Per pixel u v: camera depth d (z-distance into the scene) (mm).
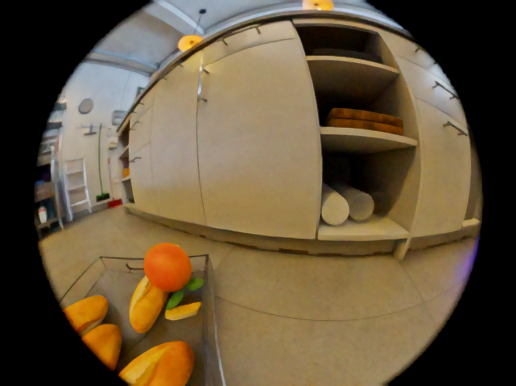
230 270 346
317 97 422
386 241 287
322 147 459
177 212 491
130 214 894
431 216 162
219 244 490
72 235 300
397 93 163
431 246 192
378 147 309
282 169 309
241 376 73
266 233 366
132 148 573
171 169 447
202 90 322
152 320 127
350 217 391
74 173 571
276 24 169
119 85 844
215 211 411
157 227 639
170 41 747
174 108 379
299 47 192
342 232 304
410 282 145
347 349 88
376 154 414
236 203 376
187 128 376
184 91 346
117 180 1365
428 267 137
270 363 98
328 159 834
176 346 85
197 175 403
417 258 198
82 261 181
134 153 576
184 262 216
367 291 195
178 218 499
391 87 176
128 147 632
